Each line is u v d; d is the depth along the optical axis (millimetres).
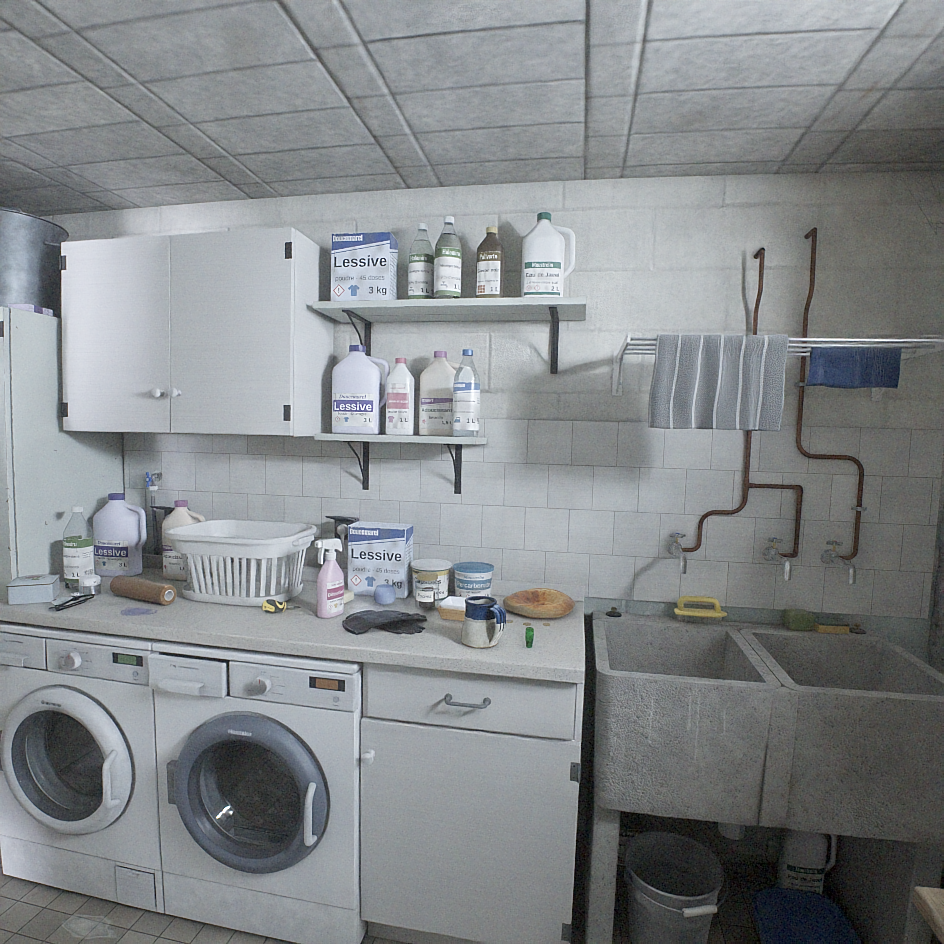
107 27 1192
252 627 1619
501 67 1327
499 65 1319
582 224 1929
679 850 1744
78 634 1651
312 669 1527
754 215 1831
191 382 1874
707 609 1918
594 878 1554
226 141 1698
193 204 2180
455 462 2056
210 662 1553
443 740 1499
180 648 1587
